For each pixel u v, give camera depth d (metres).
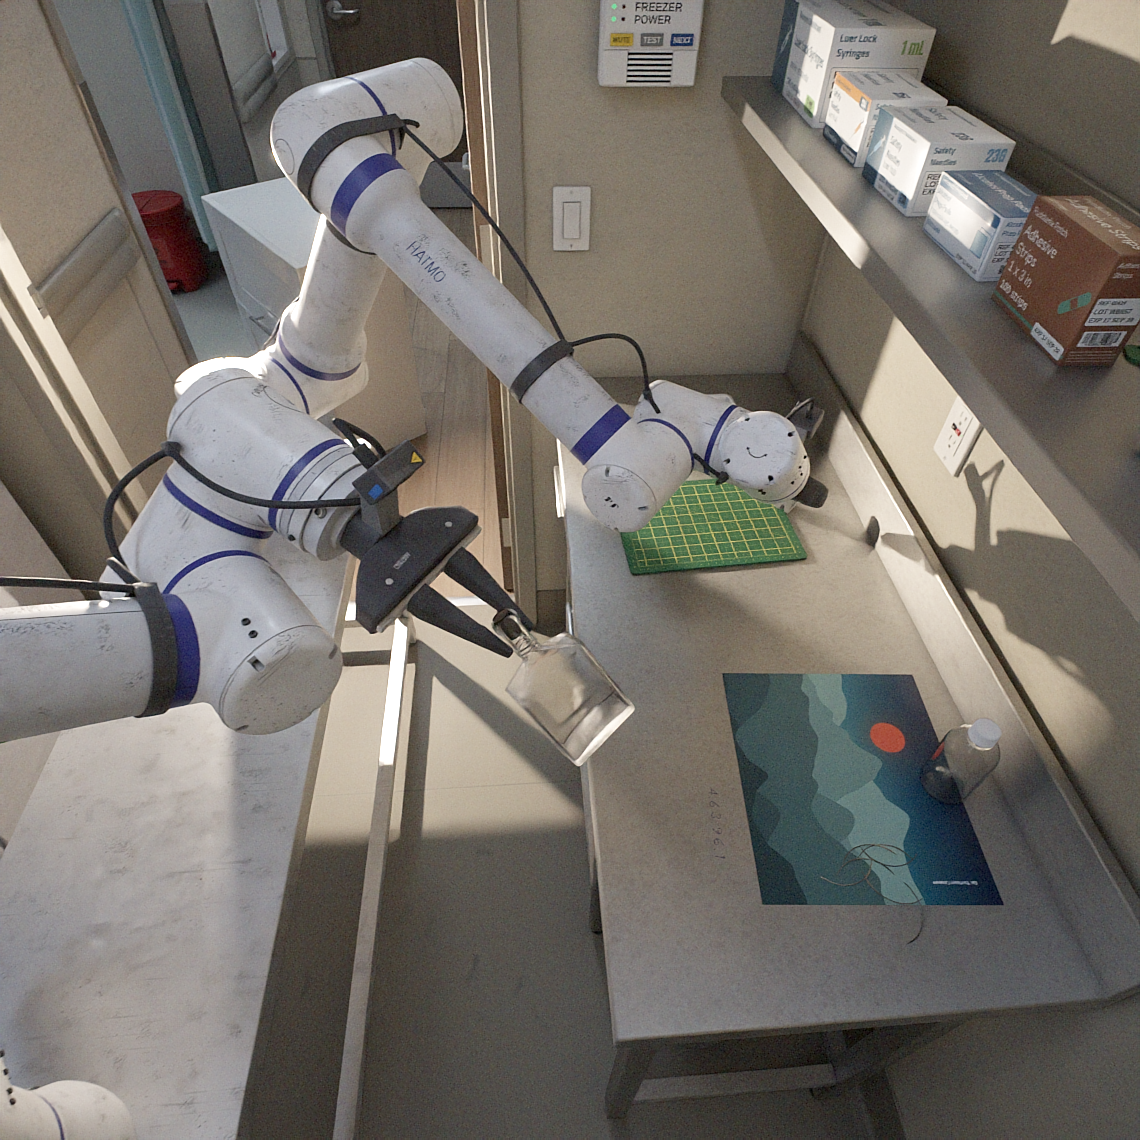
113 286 1.968
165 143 3.491
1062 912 0.816
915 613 1.102
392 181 0.855
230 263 2.693
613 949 0.781
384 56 3.949
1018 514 0.906
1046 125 0.831
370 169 0.848
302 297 1.252
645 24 1.119
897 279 0.660
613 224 1.378
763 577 1.168
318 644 0.553
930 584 1.057
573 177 1.313
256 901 0.950
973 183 0.675
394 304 2.482
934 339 0.604
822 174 0.850
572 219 1.357
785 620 1.106
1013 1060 0.960
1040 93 0.838
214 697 0.529
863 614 1.118
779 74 1.106
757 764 0.936
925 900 0.822
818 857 0.854
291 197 2.589
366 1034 1.370
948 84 1.013
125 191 2.081
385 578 0.592
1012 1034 0.959
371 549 0.604
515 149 1.262
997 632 0.956
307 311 1.255
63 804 1.037
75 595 1.839
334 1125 1.262
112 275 1.966
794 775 0.926
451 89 0.970
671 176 1.324
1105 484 0.457
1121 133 0.729
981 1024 1.027
